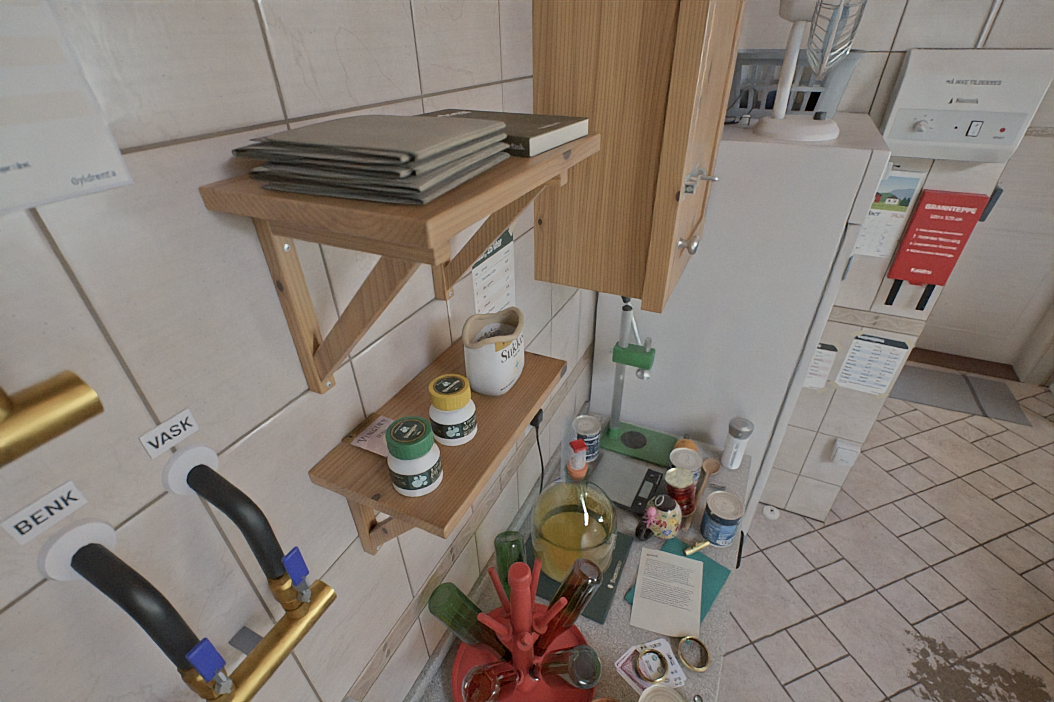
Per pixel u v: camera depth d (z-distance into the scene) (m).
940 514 2.329
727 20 0.847
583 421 1.501
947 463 2.597
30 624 0.354
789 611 1.953
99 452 0.369
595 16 0.746
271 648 0.489
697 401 1.538
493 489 1.118
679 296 1.383
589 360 1.629
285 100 0.438
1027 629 1.883
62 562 0.356
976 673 1.758
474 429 0.606
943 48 1.286
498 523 1.197
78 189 0.319
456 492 0.540
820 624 1.909
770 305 1.288
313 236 0.411
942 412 2.937
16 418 0.263
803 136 1.114
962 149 1.342
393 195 0.343
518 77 0.794
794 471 2.224
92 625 0.393
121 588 0.359
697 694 0.944
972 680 1.740
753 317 1.324
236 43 0.389
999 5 1.250
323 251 0.517
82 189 0.321
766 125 1.164
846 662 1.794
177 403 0.413
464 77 0.662
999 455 2.640
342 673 0.735
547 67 0.812
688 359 1.475
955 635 1.868
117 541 0.396
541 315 1.130
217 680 0.411
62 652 0.378
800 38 1.097
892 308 1.712
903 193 1.523
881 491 2.447
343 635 0.714
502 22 0.713
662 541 1.274
